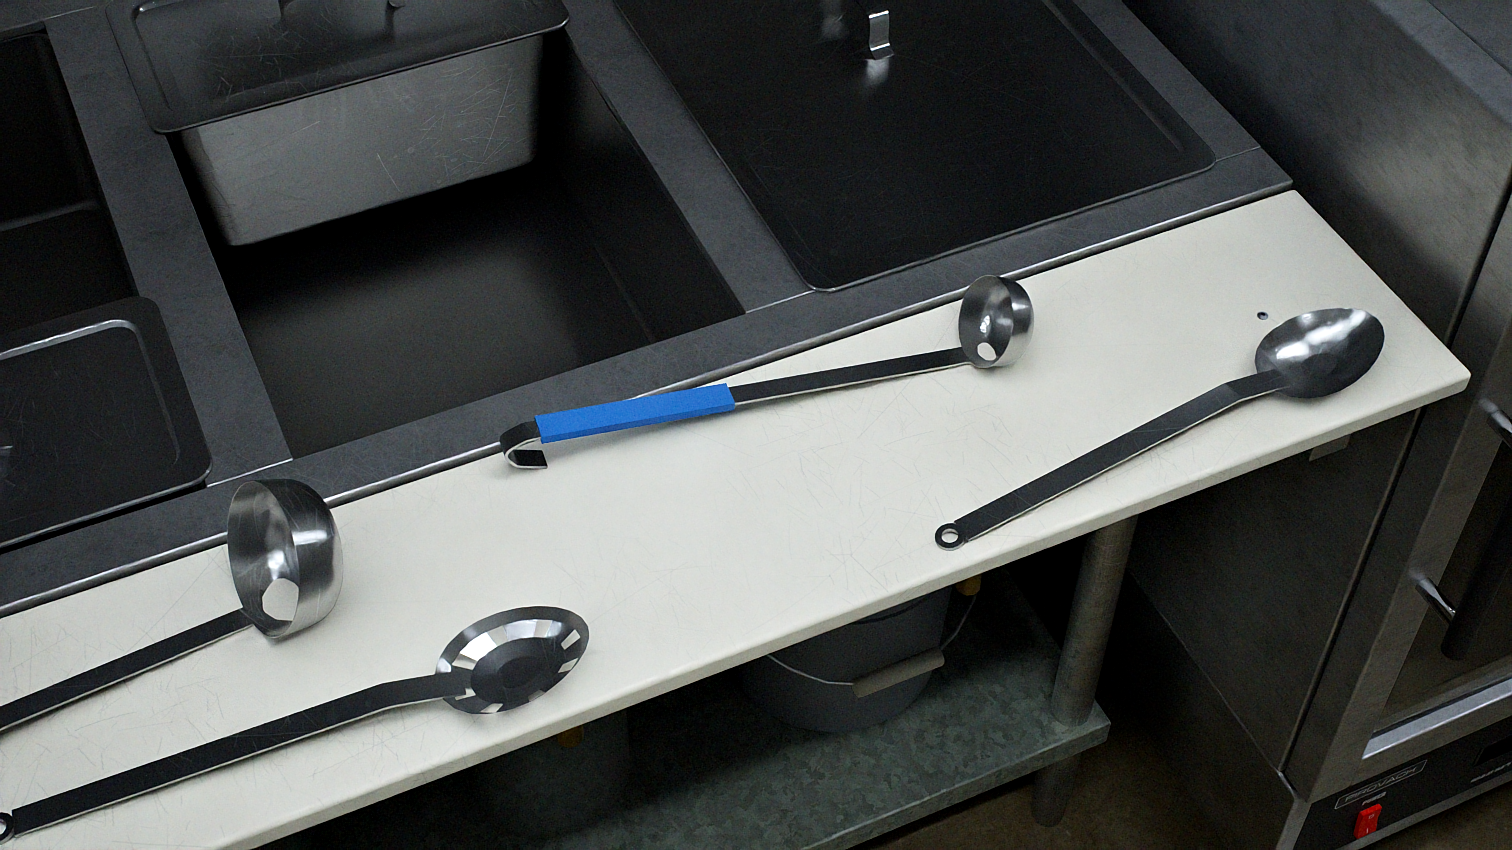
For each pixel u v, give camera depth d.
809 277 1.300
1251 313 1.292
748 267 1.313
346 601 1.131
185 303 1.288
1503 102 1.206
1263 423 1.227
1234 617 1.711
